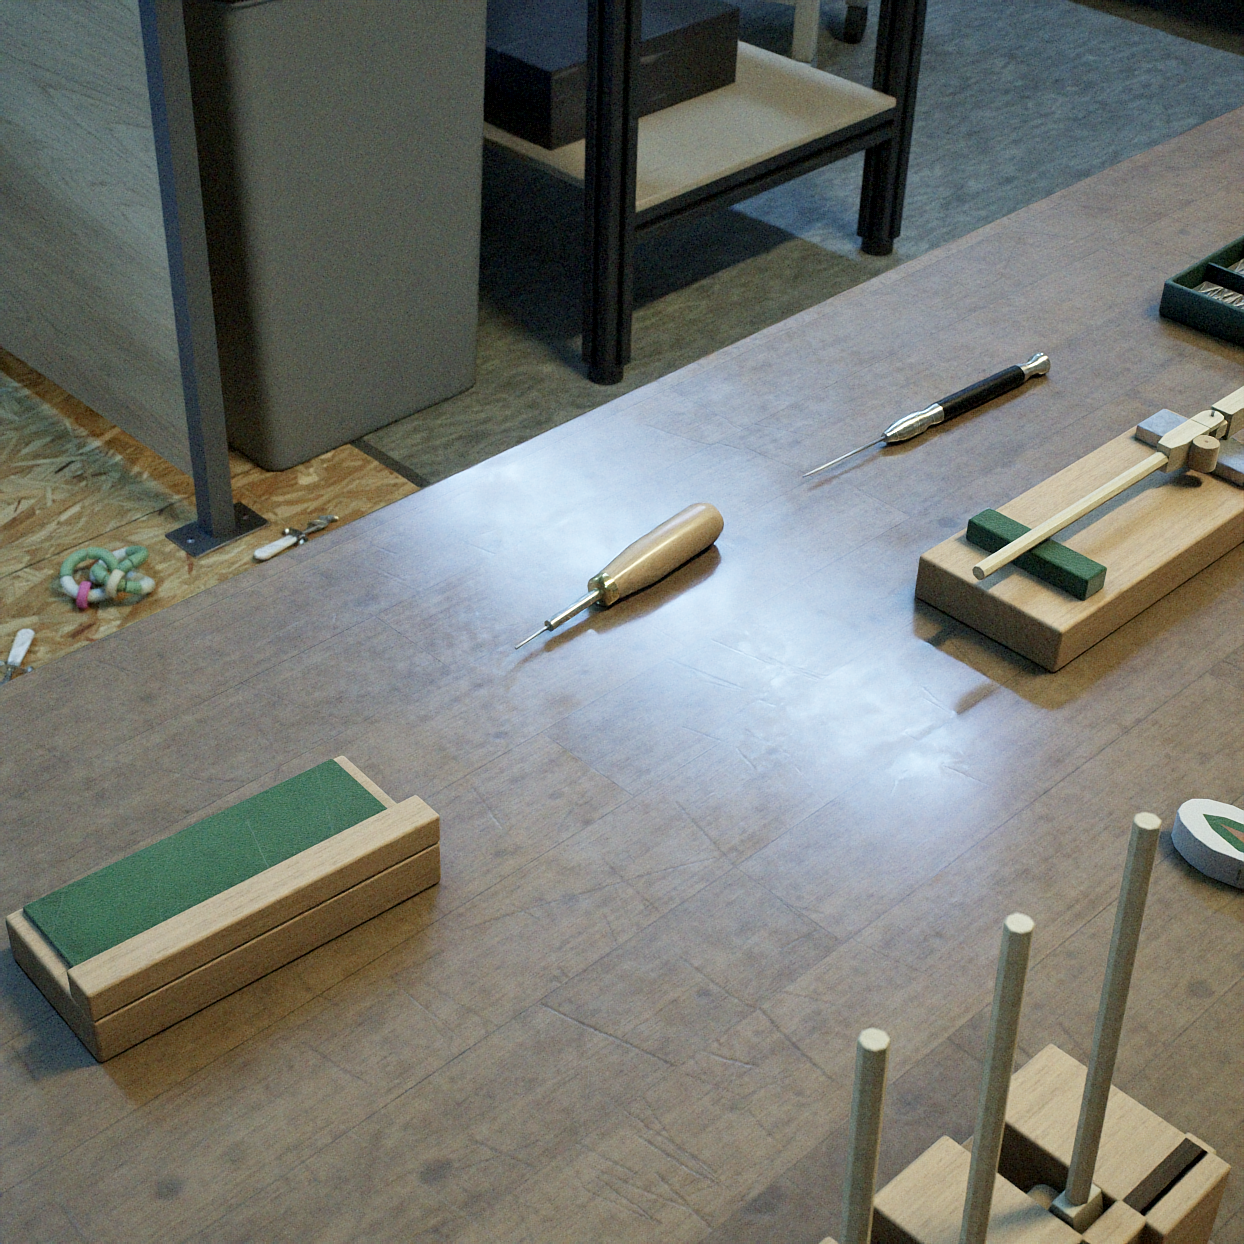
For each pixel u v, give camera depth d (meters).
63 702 0.649
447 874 0.589
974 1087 0.530
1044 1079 0.473
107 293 2.187
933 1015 0.550
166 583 2.162
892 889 0.589
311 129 2.133
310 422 2.334
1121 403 0.819
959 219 2.939
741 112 2.637
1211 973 0.565
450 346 2.441
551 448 0.781
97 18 1.970
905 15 2.625
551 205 2.943
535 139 2.533
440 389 2.464
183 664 0.666
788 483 0.765
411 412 2.447
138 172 2.033
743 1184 0.503
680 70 2.628
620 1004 0.550
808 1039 0.542
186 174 1.983
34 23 2.065
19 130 2.184
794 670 0.672
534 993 0.553
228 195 2.140
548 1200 0.497
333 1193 0.498
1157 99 3.327
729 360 0.840
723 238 2.869
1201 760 0.639
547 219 2.905
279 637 0.679
